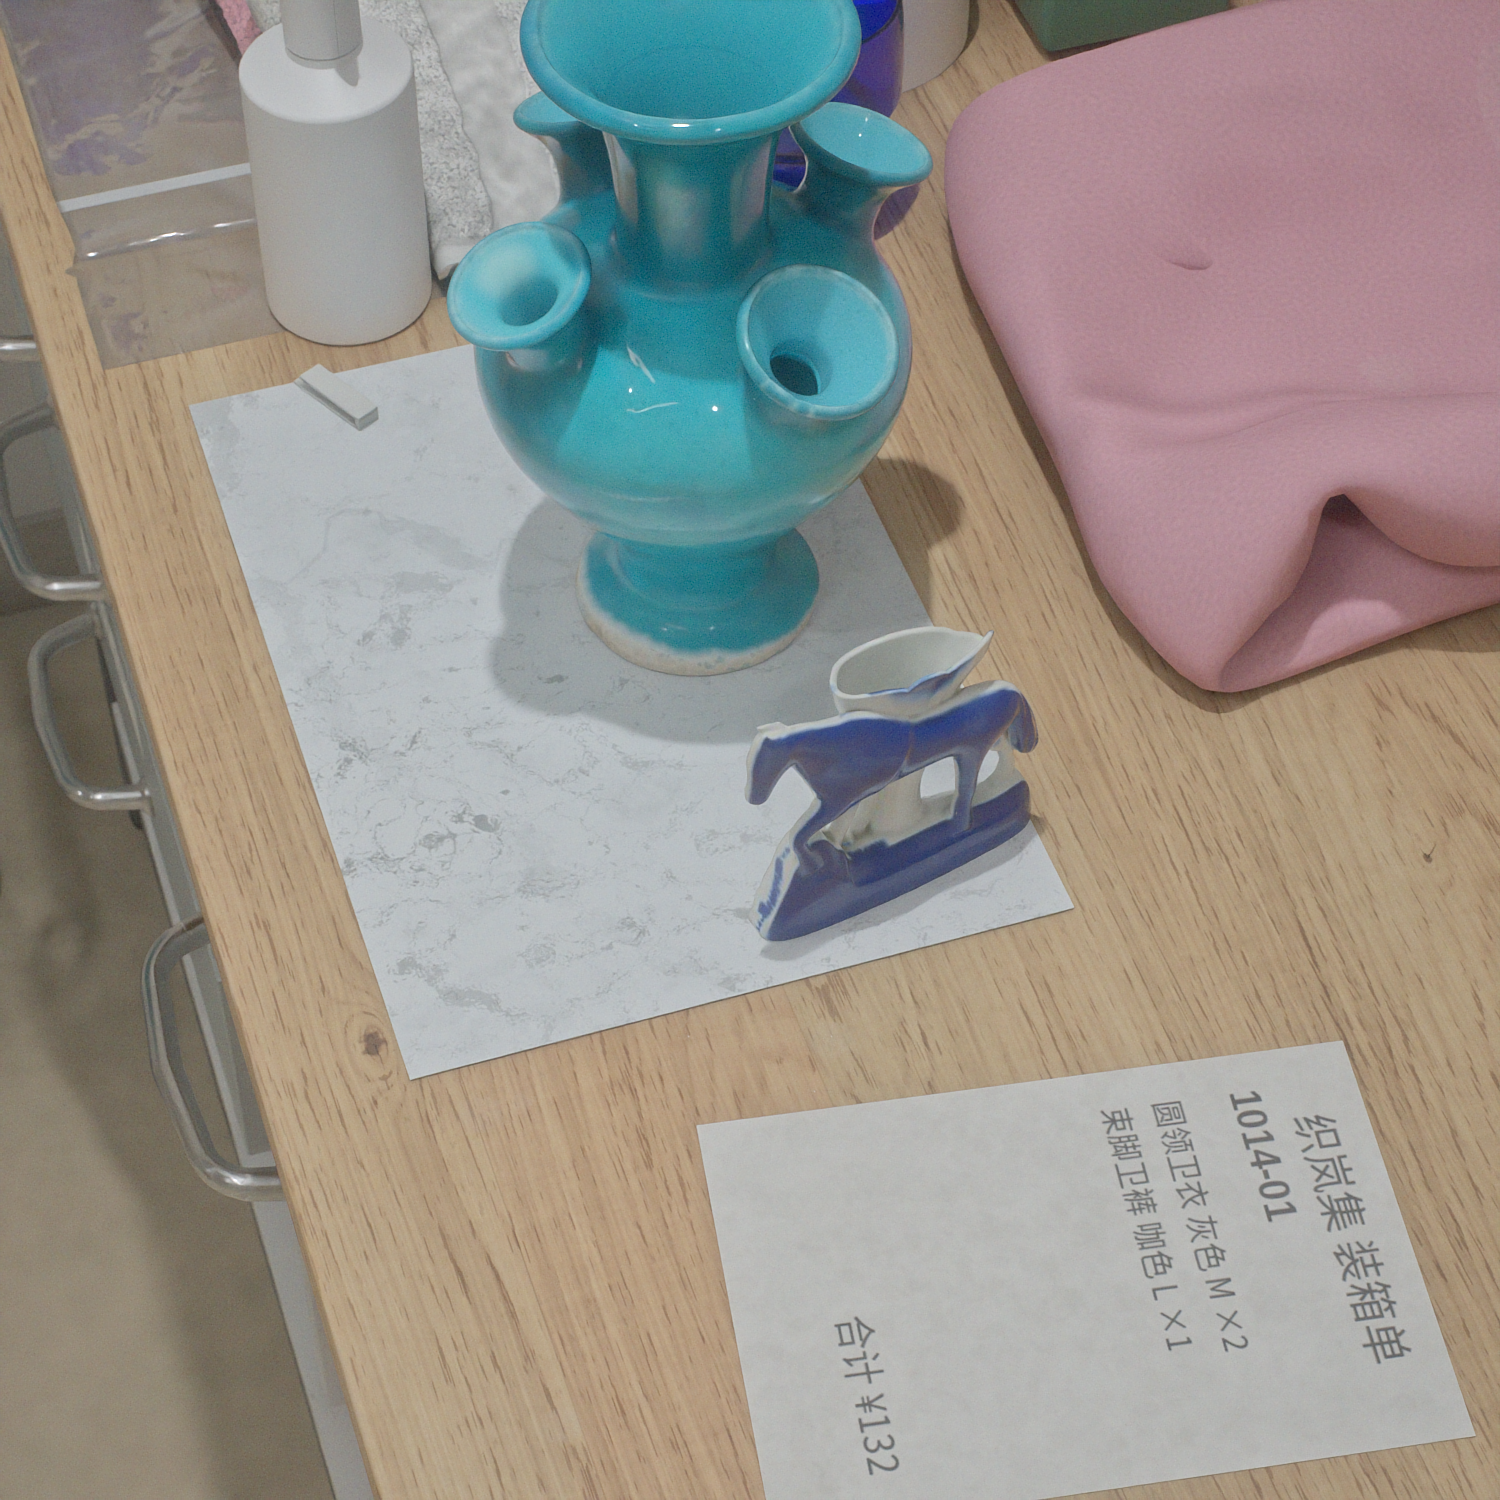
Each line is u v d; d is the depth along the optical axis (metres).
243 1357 2.062
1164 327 1.349
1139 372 1.330
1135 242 1.354
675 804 1.227
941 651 1.162
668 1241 1.110
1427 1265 1.104
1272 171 1.380
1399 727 1.252
